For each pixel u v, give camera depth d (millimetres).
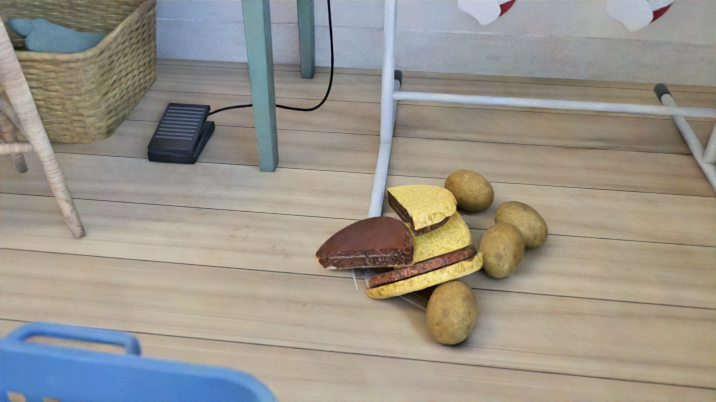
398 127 1347
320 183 1176
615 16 968
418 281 856
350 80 1536
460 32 1515
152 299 931
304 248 1025
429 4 1495
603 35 1485
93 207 1116
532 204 1122
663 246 1028
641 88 1498
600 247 1026
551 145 1286
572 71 1530
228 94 1476
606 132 1329
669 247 1025
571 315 904
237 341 866
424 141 1300
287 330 882
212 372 507
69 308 917
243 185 1171
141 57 1416
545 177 1191
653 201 1128
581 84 1516
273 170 1203
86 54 1165
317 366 831
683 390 799
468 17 1501
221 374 505
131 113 1400
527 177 1192
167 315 905
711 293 940
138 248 1025
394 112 1359
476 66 1553
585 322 893
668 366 830
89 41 1407
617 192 1151
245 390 498
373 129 1341
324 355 846
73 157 1252
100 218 1091
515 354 846
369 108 1418
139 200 1133
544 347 856
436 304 839
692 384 806
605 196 1141
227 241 1040
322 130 1338
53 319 899
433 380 812
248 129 1341
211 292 943
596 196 1141
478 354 846
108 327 887
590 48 1494
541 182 1178
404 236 891
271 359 840
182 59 1640
